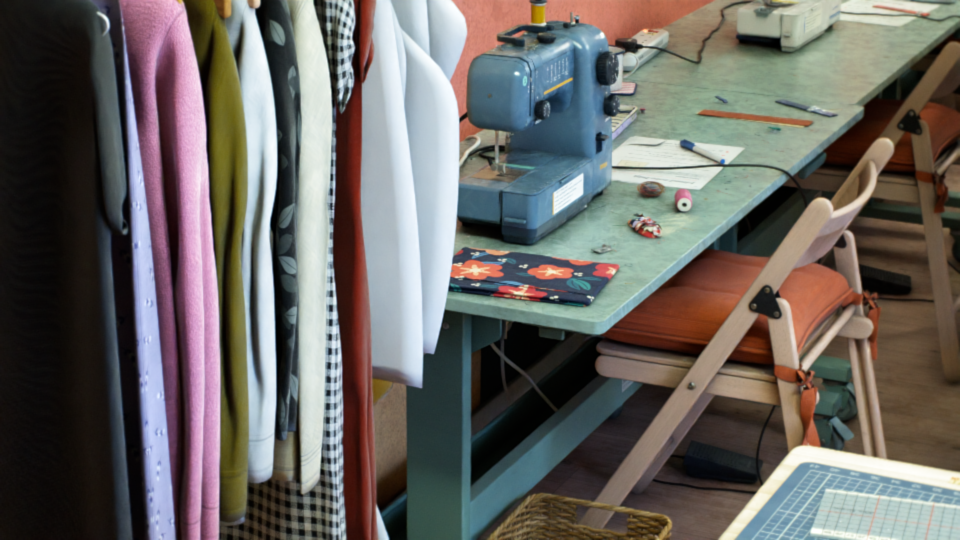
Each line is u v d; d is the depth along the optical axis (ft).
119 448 6.934
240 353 7.446
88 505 7.104
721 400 14.995
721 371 11.479
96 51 6.519
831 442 13.971
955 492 6.342
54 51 6.590
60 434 7.070
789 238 11.005
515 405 12.892
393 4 8.578
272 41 7.375
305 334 7.898
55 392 7.021
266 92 7.331
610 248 10.451
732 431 14.448
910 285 17.251
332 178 7.994
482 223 10.751
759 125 12.889
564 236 10.675
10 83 6.676
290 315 7.696
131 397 7.175
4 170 6.784
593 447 14.164
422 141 8.608
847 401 14.562
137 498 7.304
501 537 11.421
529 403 13.135
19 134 6.724
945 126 15.668
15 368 7.022
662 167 11.810
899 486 6.381
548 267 10.068
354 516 8.785
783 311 11.141
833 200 12.298
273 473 8.133
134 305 6.922
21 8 6.583
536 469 12.079
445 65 8.593
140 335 6.957
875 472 6.505
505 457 11.838
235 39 7.245
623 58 14.245
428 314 8.831
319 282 7.964
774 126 12.867
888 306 16.972
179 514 7.444
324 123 7.732
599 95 11.096
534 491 13.472
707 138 12.578
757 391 11.422
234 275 7.312
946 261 15.144
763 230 16.025
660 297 11.656
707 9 16.381
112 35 6.743
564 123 11.063
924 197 15.032
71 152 6.707
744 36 15.152
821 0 15.265
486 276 9.934
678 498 13.385
